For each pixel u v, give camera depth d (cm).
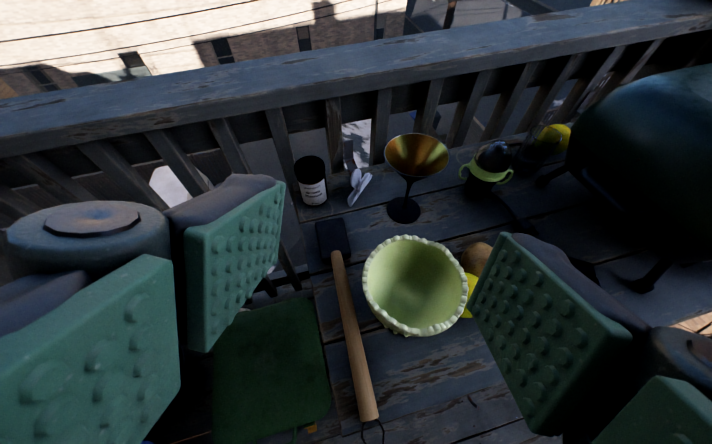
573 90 77.6
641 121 41.2
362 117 67.2
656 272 45.9
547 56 59.2
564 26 60.8
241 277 5.4
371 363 43.7
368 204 62.7
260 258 6.2
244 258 5.2
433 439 102.8
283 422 72.3
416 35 60.8
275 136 60.8
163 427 107.8
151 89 51.2
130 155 59.3
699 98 38.0
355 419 39.6
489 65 57.2
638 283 48.2
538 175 66.0
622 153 43.7
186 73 54.3
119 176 58.5
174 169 60.7
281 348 82.4
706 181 35.8
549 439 101.6
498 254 6.5
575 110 80.3
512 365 5.4
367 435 104.2
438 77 56.3
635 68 73.2
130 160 60.2
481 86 64.7
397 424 105.8
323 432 105.1
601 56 69.0
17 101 50.4
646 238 44.9
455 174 67.2
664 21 60.5
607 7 66.2
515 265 5.9
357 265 53.8
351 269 53.3
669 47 74.9
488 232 57.1
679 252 40.8
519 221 55.7
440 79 60.3
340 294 45.7
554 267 5.2
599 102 46.7
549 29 60.2
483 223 58.5
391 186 65.6
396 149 51.0
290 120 62.7
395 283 46.4
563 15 64.3
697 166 36.4
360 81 52.5
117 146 57.0
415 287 45.8
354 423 39.3
